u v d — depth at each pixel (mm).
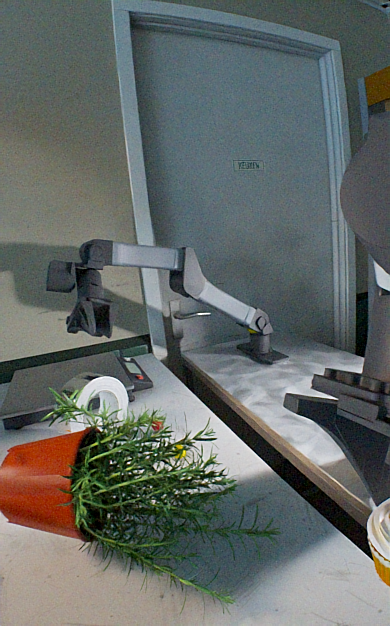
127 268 1046
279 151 1249
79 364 914
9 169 875
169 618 271
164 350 1125
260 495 424
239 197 1216
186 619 269
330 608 259
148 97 1036
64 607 284
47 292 968
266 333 959
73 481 293
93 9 871
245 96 1161
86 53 892
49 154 908
